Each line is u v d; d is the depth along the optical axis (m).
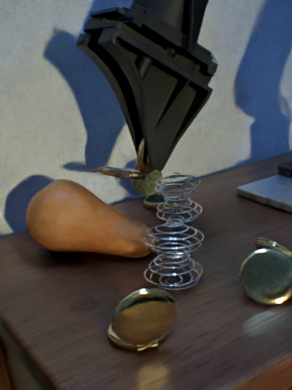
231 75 0.686
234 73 0.688
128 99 0.453
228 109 0.695
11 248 0.515
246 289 0.364
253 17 0.685
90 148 0.600
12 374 0.514
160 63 0.412
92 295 0.406
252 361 0.307
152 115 0.438
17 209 0.569
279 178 0.598
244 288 0.365
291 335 0.327
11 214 0.567
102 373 0.312
